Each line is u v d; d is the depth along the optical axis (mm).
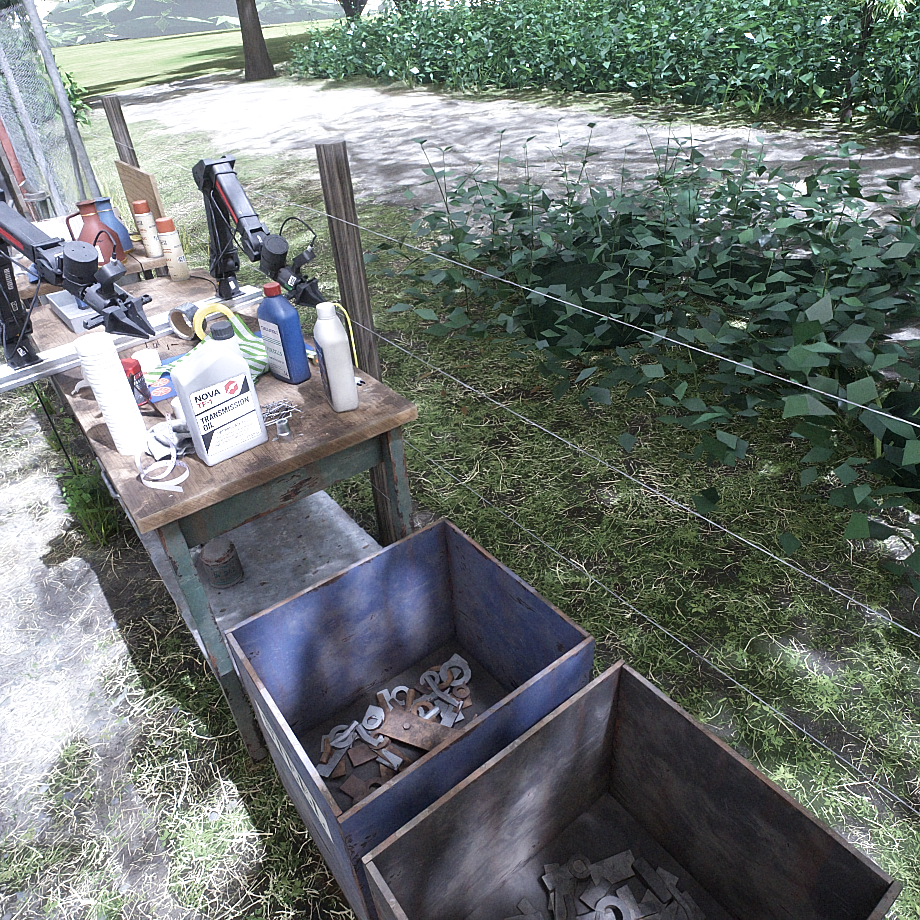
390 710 1568
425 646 1700
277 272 1740
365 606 1498
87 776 1707
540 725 1082
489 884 1220
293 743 1082
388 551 1469
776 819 992
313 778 1030
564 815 1305
